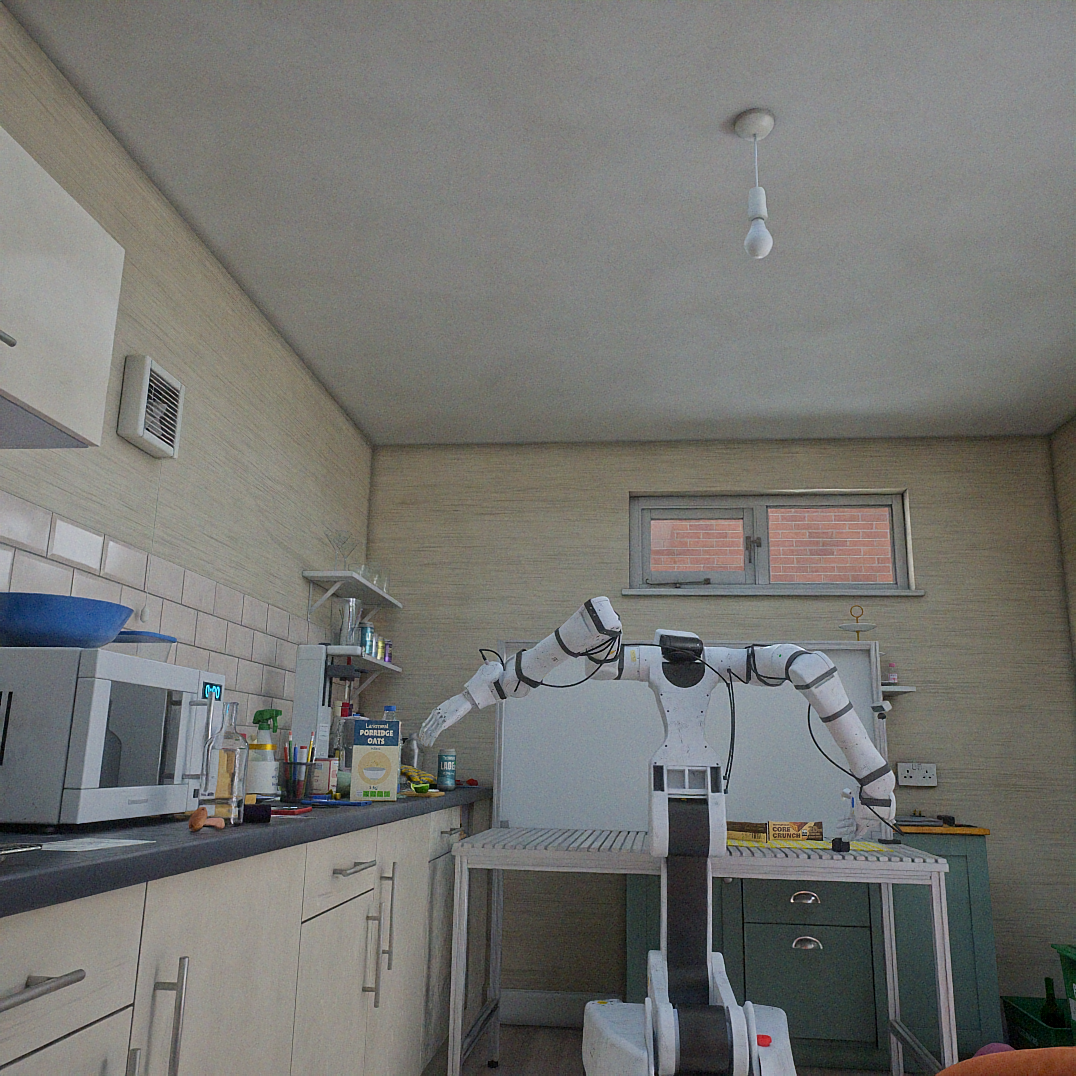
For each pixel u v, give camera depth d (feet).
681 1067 7.120
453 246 8.835
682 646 9.015
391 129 7.210
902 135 7.167
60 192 4.806
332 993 6.335
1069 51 6.307
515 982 12.602
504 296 9.767
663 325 10.344
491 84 6.709
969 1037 10.763
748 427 13.422
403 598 13.940
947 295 9.571
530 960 12.644
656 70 6.542
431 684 13.611
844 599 13.289
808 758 11.183
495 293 9.708
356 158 7.568
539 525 13.979
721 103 6.856
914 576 13.262
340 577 11.476
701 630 13.394
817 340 10.636
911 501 13.502
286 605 10.923
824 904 11.224
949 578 13.208
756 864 8.826
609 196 8.006
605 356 11.164
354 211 8.302
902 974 10.998
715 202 8.062
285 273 9.394
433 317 10.264
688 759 8.584
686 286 9.489
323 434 12.239
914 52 6.337
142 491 7.754
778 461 13.830
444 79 6.670
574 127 7.145
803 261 8.977
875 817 7.928
